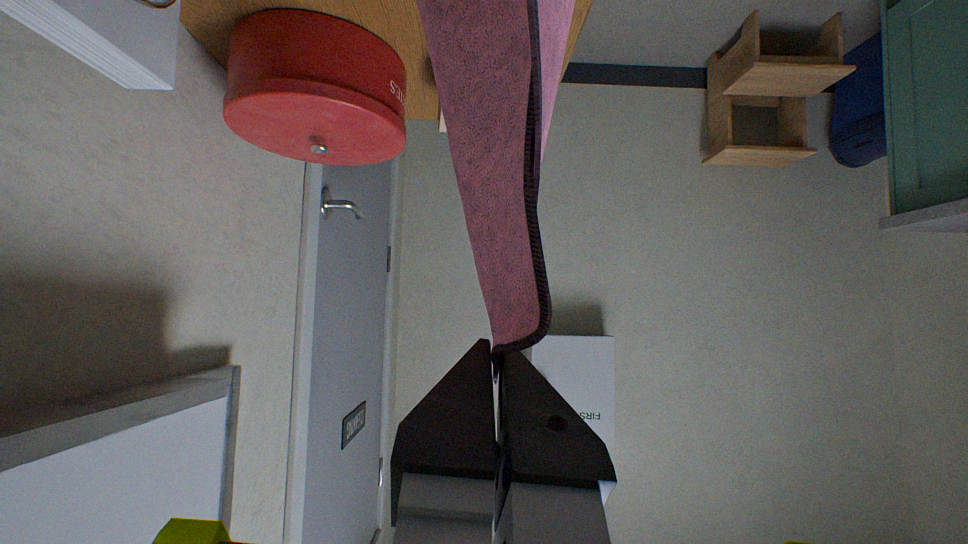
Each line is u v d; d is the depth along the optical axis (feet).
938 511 6.053
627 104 6.886
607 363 6.037
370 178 4.437
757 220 6.793
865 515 6.467
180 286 1.515
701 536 6.367
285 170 2.356
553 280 6.613
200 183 1.611
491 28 0.512
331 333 3.277
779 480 6.469
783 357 6.625
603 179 6.770
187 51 1.521
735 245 6.748
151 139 1.360
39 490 0.996
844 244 6.803
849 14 5.724
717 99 6.421
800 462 6.501
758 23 5.636
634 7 5.644
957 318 5.865
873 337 6.694
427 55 1.607
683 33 6.134
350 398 3.876
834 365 6.639
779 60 5.602
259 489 2.151
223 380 1.438
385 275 5.417
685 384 6.544
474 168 0.539
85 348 1.148
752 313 6.667
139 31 0.963
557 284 6.610
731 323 6.644
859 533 6.442
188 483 1.525
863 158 6.431
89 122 1.142
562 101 6.856
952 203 4.117
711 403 6.533
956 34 4.263
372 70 1.472
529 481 0.350
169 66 1.051
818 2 5.517
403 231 6.605
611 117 6.859
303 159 1.910
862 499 6.484
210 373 1.610
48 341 1.048
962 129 4.192
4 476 0.920
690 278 6.682
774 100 6.661
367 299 4.456
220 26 1.471
